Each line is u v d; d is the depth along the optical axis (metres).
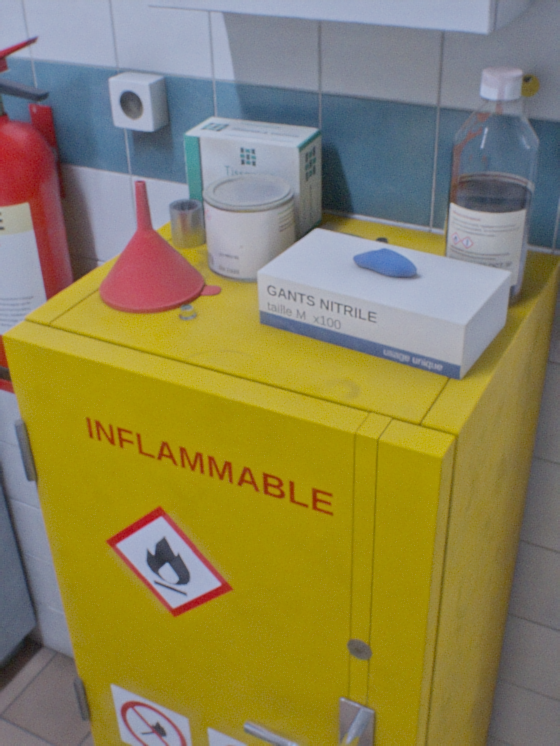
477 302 0.845
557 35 0.945
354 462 0.802
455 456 0.793
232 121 1.127
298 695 1.016
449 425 0.786
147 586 1.047
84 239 1.410
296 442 0.823
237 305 0.978
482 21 0.828
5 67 1.191
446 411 0.804
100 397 0.920
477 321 0.840
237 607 0.987
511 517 1.173
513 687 1.459
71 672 2.061
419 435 0.779
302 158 1.057
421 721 0.955
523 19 0.952
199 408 0.860
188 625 1.048
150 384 0.875
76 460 0.991
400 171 1.106
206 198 0.999
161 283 0.969
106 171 1.324
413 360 0.861
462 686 1.142
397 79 1.050
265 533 0.905
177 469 0.919
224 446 0.870
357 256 0.906
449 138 1.056
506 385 0.923
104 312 0.973
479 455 0.882
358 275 0.897
